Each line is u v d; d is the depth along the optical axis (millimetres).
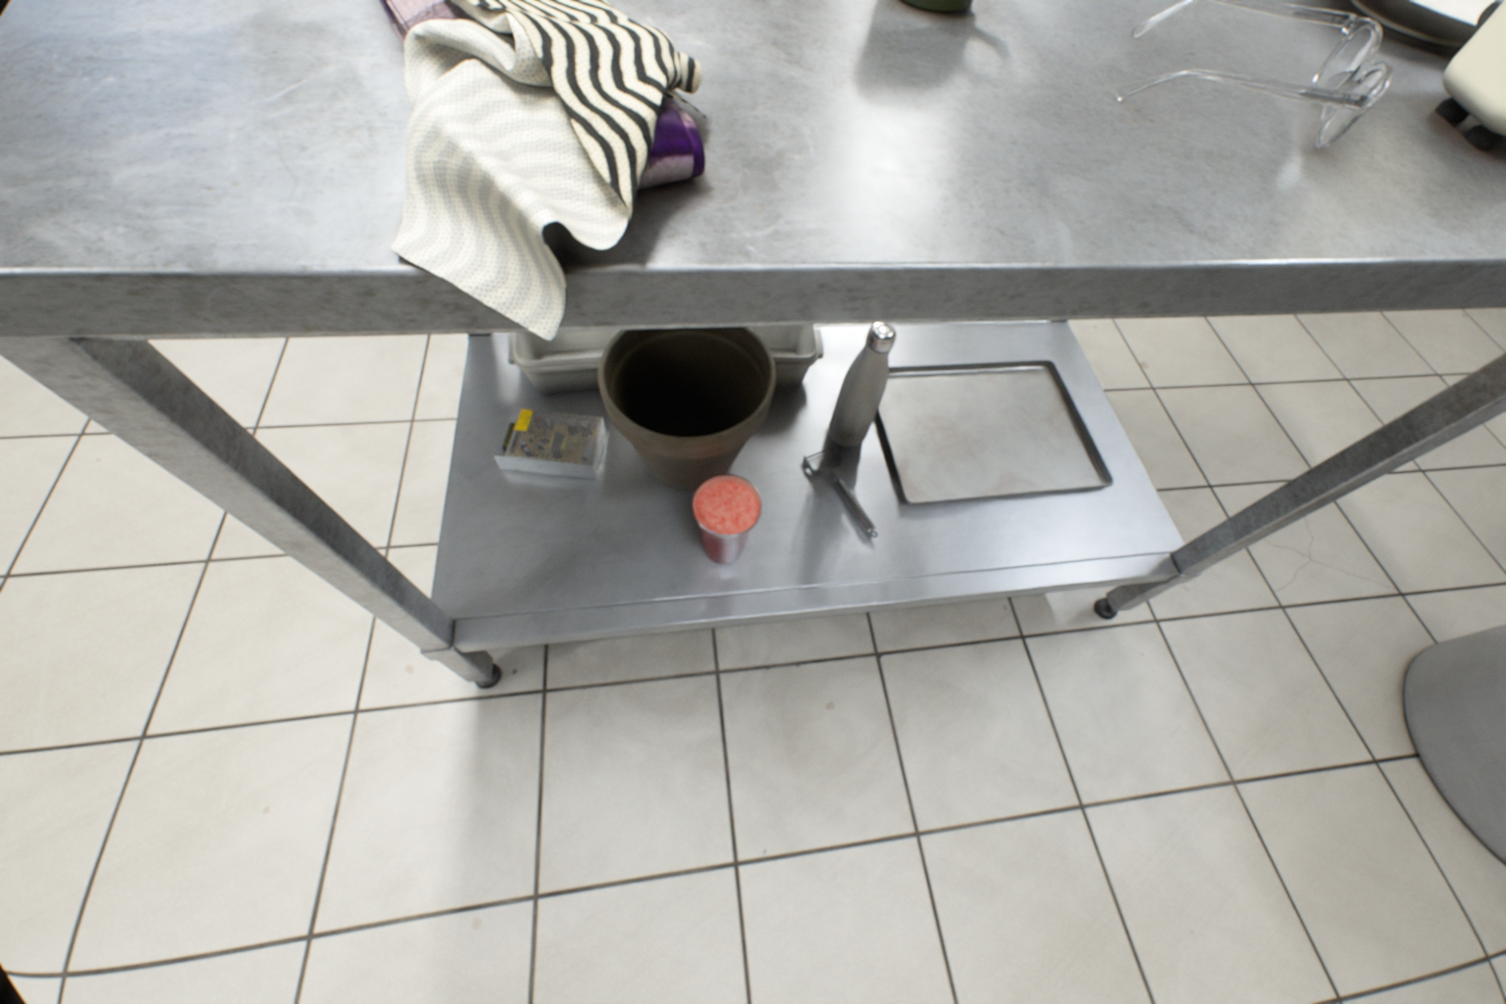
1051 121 406
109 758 921
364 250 277
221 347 1325
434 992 823
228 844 881
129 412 372
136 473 1156
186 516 1123
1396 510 1442
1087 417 1166
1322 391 1630
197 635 1020
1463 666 1113
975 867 966
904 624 1165
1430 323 1831
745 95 382
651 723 1026
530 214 241
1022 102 416
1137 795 1050
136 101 314
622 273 292
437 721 991
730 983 860
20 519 1089
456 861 898
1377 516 1427
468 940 854
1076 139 398
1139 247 343
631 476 992
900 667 1121
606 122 270
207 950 821
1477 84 435
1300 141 427
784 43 423
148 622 1023
